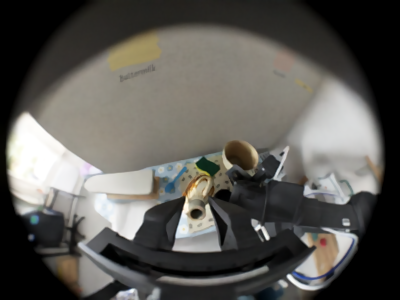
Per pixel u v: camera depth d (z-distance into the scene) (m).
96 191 0.218
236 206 0.068
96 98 0.137
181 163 0.422
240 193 0.112
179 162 0.426
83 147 0.225
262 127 0.441
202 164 0.384
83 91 0.103
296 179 0.511
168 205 0.075
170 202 0.084
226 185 0.342
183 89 0.211
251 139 0.522
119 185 0.245
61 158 0.661
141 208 0.279
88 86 0.103
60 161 0.632
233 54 0.145
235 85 0.224
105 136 0.240
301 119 0.404
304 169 0.433
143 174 0.277
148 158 0.423
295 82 0.203
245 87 0.232
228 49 0.134
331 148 0.209
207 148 0.481
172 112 0.263
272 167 0.146
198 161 0.395
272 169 0.144
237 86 0.228
